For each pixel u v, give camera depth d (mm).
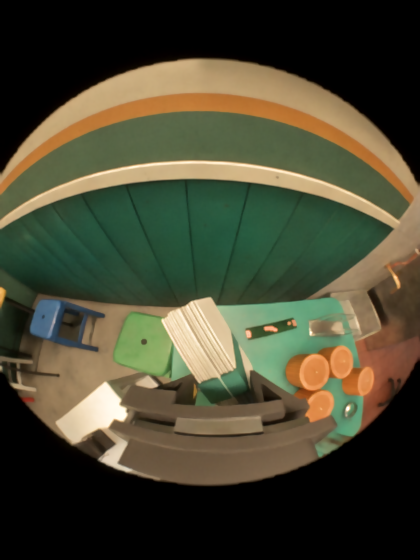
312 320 341
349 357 222
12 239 319
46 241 383
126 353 493
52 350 725
